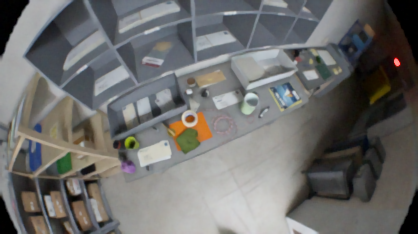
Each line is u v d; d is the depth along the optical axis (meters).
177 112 0.943
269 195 1.637
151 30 0.344
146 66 0.585
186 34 0.519
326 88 1.799
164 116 0.900
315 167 1.635
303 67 1.176
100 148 0.846
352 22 0.750
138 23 0.347
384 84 1.416
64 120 0.512
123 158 0.860
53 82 0.241
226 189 1.663
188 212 1.556
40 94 0.362
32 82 0.216
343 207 0.805
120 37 0.334
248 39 0.573
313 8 0.461
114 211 1.468
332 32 1.036
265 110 0.999
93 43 0.305
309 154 1.815
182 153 0.906
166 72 0.574
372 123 1.244
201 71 1.105
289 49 1.248
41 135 0.269
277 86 1.084
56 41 0.217
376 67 2.133
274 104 1.038
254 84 0.996
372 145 0.838
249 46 0.644
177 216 1.531
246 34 0.565
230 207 1.590
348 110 2.135
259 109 1.018
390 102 0.842
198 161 1.762
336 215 0.797
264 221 1.520
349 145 1.253
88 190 1.281
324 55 1.300
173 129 0.937
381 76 1.439
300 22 0.641
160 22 0.351
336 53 1.271
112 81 0.547
